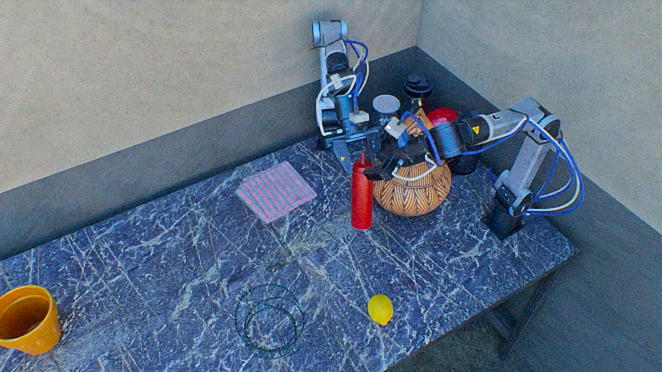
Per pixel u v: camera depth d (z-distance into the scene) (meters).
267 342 1.225
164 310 1.286
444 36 1.606
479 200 1.522
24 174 1.311
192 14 1.266
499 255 1.387
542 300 1.591
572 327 1.597
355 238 1.432
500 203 1.369
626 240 1.287
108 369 1.184
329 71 1.232
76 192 1.427
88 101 1.273
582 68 1.210
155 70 1.312
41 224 1.436
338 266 1.370
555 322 1.662
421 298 1.301
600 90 1.190
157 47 1.275
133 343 1.227
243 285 1.333
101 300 1.308
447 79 1.674
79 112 1.279
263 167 1.628
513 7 1.322
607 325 1.459
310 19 1.460
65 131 1.293
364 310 1.280
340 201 1.527
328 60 1.271
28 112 1.212
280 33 1.438
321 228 1.458
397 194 1.339
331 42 1.315
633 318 1.364
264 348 1.215
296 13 1.422
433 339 1.225
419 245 1.413
